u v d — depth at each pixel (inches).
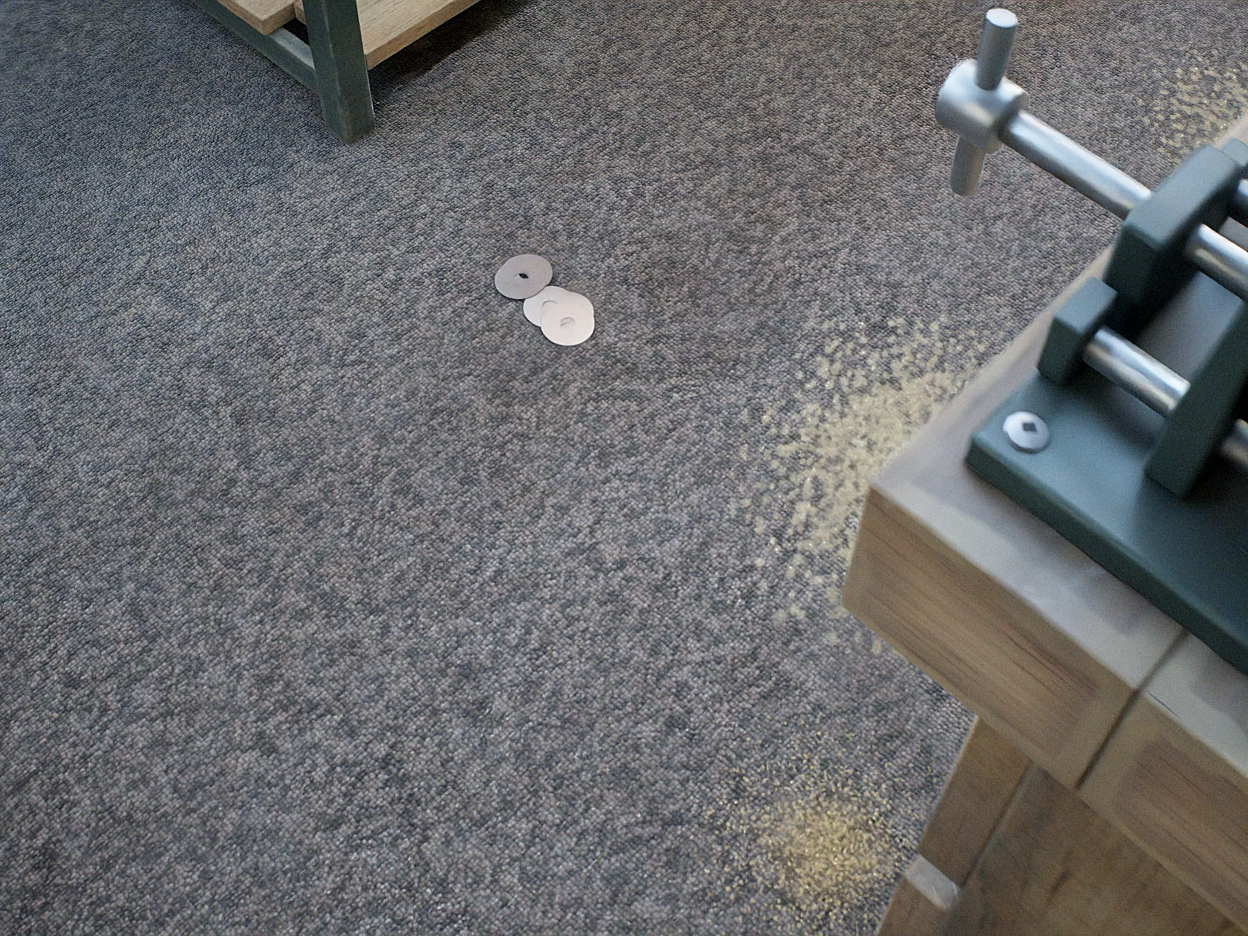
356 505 53.19
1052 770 11.63
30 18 68.45
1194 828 10.63
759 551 52.21
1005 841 14.72
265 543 52.28
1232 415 9.92
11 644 49.91
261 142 63.44
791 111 64.54
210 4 65.23
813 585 51.46
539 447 54.61
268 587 51.30
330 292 58.70
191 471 53.96
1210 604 10.12
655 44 66.95
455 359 56.85
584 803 47.02
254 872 45.59
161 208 61.30
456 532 52.59
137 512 52.96
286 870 45.65
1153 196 10.83
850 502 53.35
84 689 49.01
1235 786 9.95
